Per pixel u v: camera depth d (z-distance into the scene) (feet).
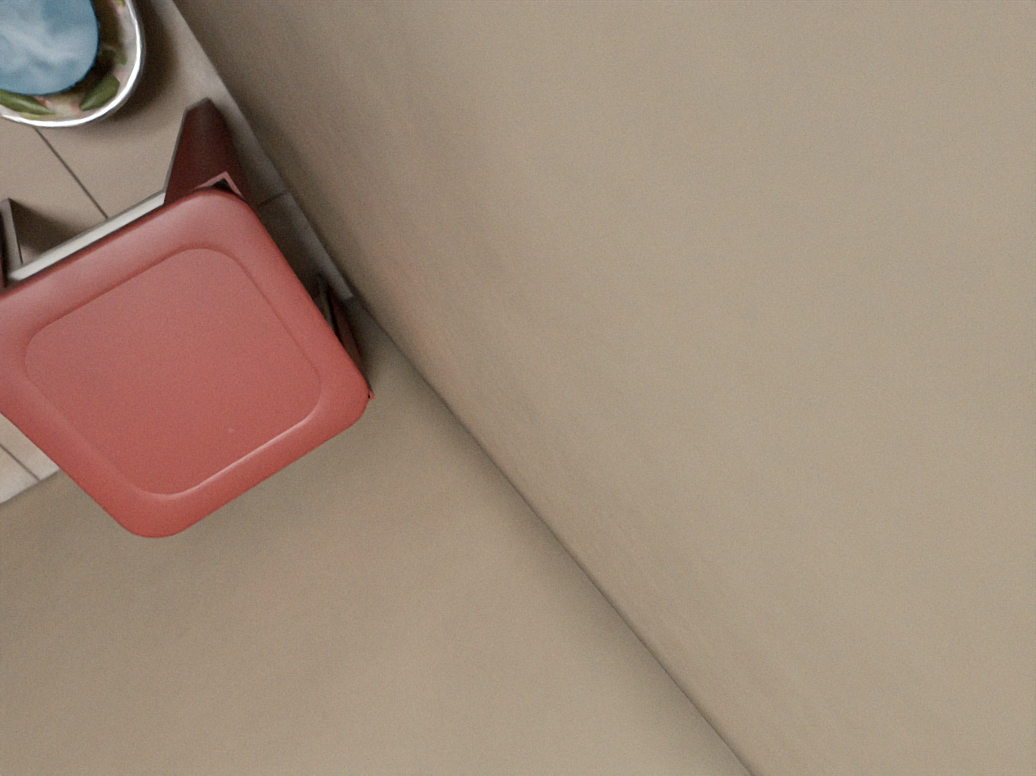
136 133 3.239
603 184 0.455
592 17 0.360
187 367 2.103
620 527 1.041
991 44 0.200
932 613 0.399
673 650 1.249
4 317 1.855
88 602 2.581
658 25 0.318
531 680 1.602
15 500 3.579
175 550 2.622
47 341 1.923
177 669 2.106
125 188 3.307
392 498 2.341
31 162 3.125
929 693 0.461
